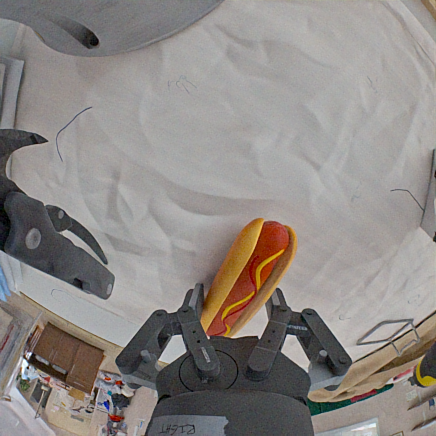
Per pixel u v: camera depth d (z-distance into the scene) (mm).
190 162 129
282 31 78
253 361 91
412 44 56
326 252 162
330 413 2018
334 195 132
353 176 122
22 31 67
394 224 138
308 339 129
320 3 61
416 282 179
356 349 288
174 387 85
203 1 65
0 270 168
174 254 175
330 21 67
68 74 95
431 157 99
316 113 103
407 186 118
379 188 123
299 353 285
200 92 104
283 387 80
